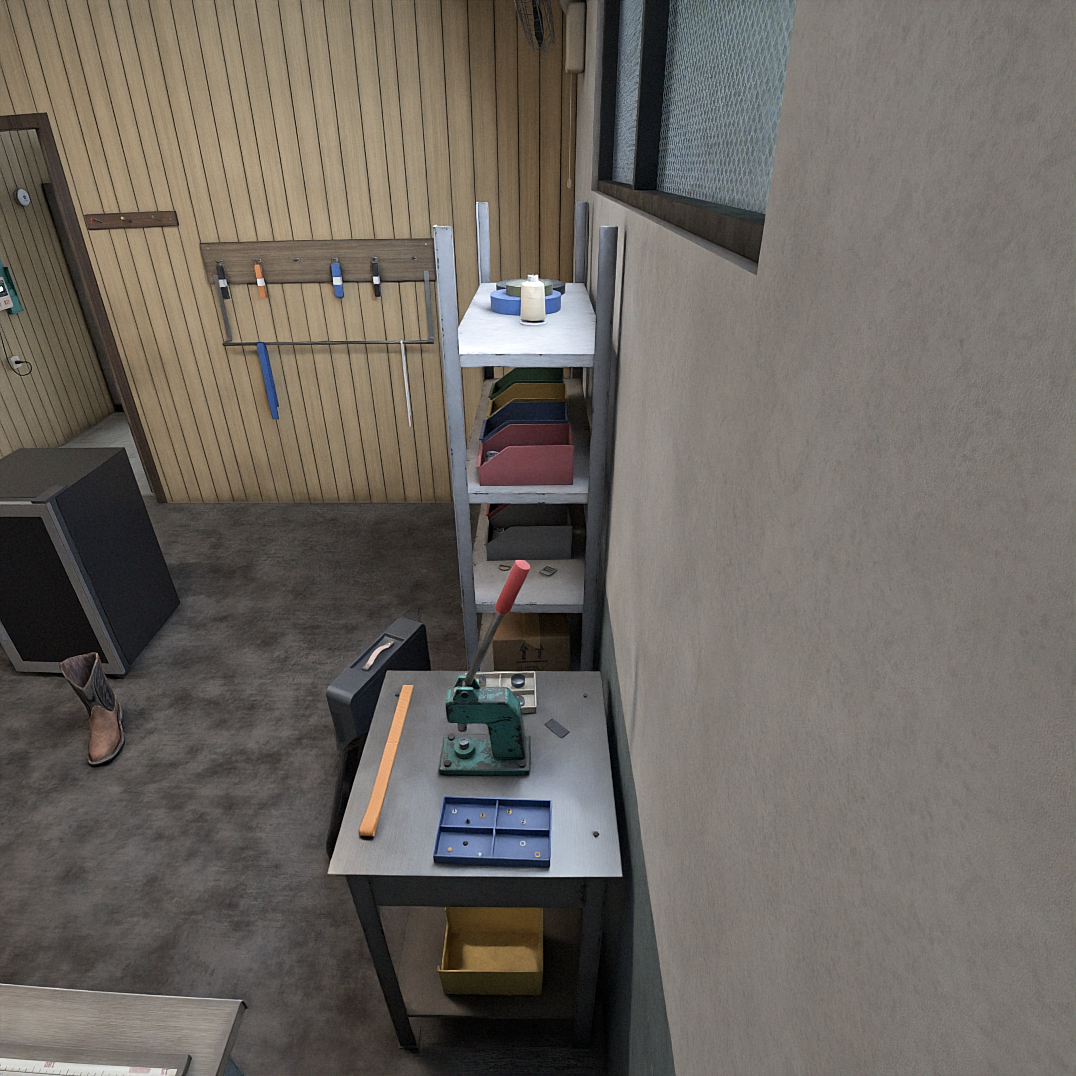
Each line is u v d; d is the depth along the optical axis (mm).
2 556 2232
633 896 1051
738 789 496
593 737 1293
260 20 2631
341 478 3803
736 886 496
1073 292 177
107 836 1936
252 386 3503
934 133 241
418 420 3610
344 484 3824
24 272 4305
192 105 2796
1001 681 208
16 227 4212
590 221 2027
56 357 4647
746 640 481
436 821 1125
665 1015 766
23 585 2300
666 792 784
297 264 3150
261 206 3025
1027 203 194
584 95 2291
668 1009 749
